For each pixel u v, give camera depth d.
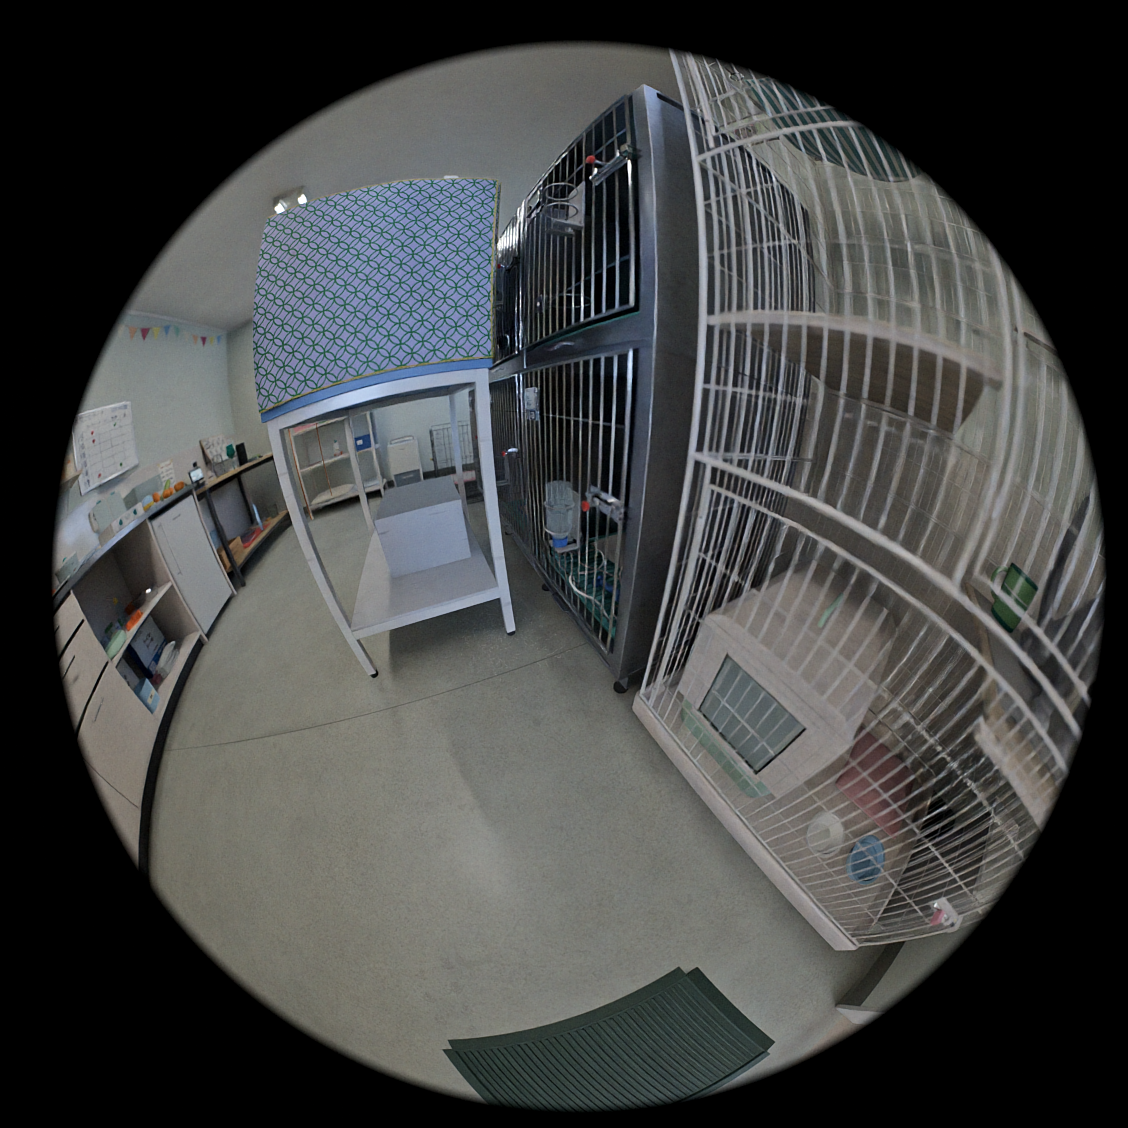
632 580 0.582
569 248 0.604
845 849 0.310
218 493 1.298
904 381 0.189
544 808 0.580
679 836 0.506
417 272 0.369
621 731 0.765
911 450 0.371
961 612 0.305
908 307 0.190
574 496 0.673
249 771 0.419
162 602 0.488
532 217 0.424
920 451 0.347
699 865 0.435
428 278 0.393
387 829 0.465
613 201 0.437
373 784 0.557
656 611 0.700
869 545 0.556
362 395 0.483
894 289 0.192
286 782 0.459
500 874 0.430
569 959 0.262
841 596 0.472
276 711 0.642
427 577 0.979
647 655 0.792
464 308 0.473
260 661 0.799
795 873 0.315
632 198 0.208
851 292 0.298
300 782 0.480
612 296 0.766
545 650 1.021
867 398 0.400
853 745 0.541
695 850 0.469
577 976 0.225
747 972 0.163
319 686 0.782
